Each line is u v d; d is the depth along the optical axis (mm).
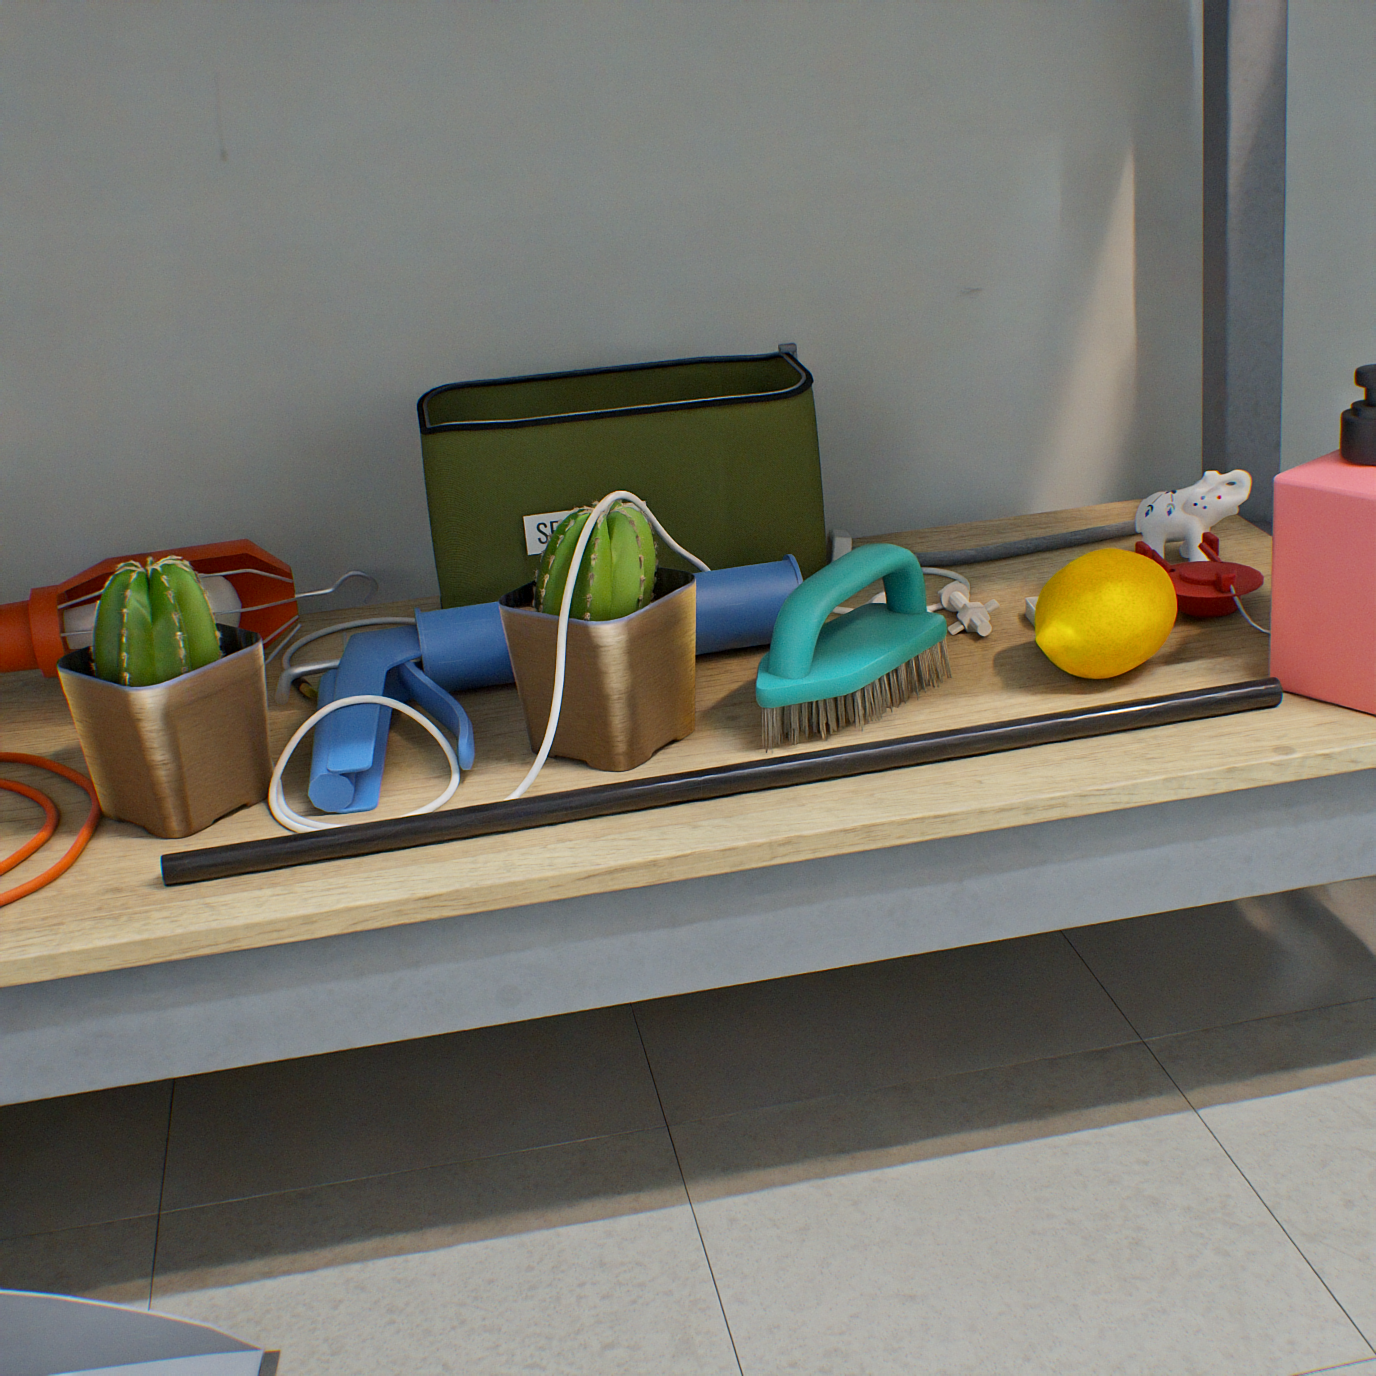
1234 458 1439
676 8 1352
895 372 1470
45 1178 1205
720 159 1393
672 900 1015
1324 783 1063
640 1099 1234
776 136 1395
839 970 1360
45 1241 1145
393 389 1407
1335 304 1515
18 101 1296
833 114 1397
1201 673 1158
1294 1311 1003
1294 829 1070
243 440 1400
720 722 1150
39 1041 979
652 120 1375
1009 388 1491
